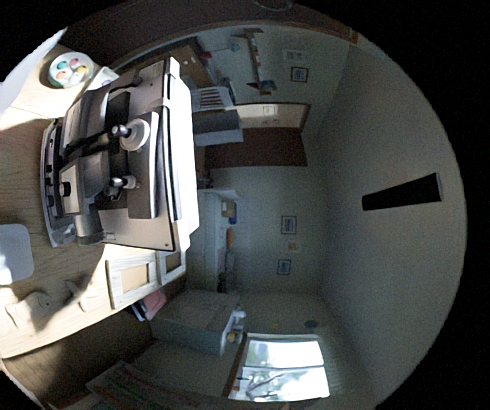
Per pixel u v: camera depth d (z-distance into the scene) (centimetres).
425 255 30.9
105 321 95.8
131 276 40.5
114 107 14.5
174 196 17.3
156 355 120.3
